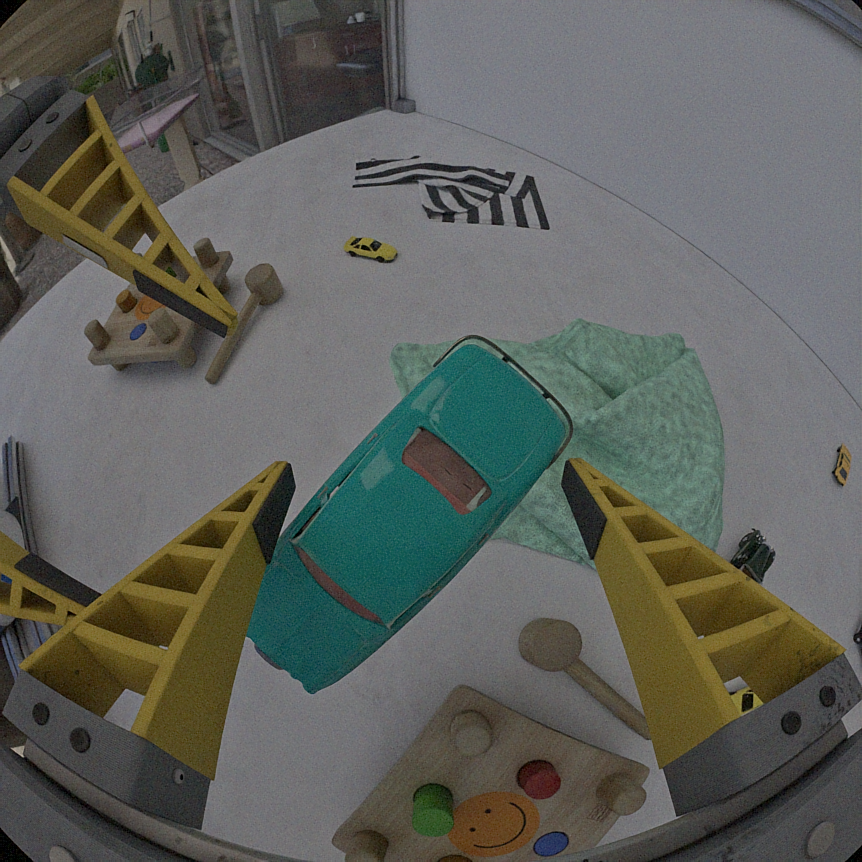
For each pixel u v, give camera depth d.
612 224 0.558
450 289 0.466
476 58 0.579
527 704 0.260
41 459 0.347
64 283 0.532
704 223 0.506
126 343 0.369
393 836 0.168
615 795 0.159
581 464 0.109
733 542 0.318
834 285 0.358
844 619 0.255
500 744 0.206
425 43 0.619
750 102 0.291
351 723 0.251
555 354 0.365
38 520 0.308
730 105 0.321
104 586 0.285
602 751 0.198
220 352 0.397
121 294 0.383
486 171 0.598
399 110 0.807
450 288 0.467
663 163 0.491
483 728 0.186
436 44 0.605
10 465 0.308
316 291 0.466
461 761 0.201
